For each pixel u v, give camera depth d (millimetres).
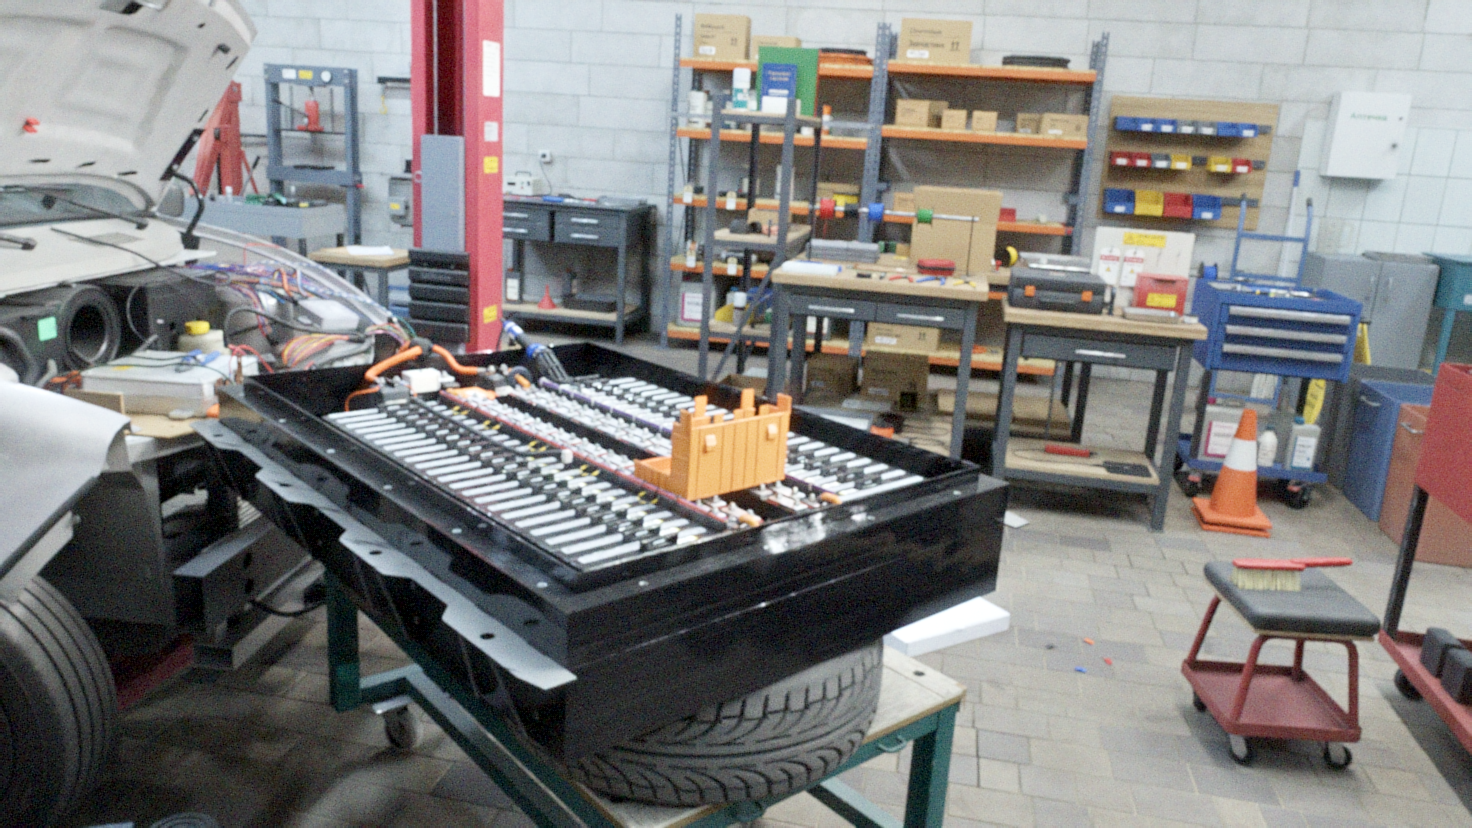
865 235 6358
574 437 1785
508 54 7081
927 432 4373
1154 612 3322
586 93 7032
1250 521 4064
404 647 1936
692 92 6451
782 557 1374
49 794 1824
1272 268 6423
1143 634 3163
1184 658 3029
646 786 1422
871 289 3999
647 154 7043
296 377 2037
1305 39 6112
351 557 1595
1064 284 3973
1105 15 6295
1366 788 2447
